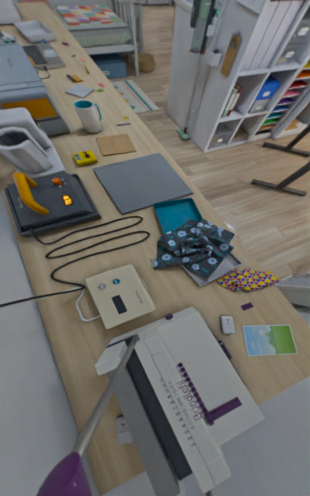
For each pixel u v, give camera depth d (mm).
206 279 438
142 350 286
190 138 1869
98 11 1881
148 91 2231
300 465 425
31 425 258
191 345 329
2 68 504
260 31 960
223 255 431
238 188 1694
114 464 303
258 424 552
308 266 1418
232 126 1687
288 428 512
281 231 1532
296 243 1495
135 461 307
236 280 420
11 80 484
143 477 423
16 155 427
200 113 1590
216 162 1812
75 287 414
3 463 208
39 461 243
